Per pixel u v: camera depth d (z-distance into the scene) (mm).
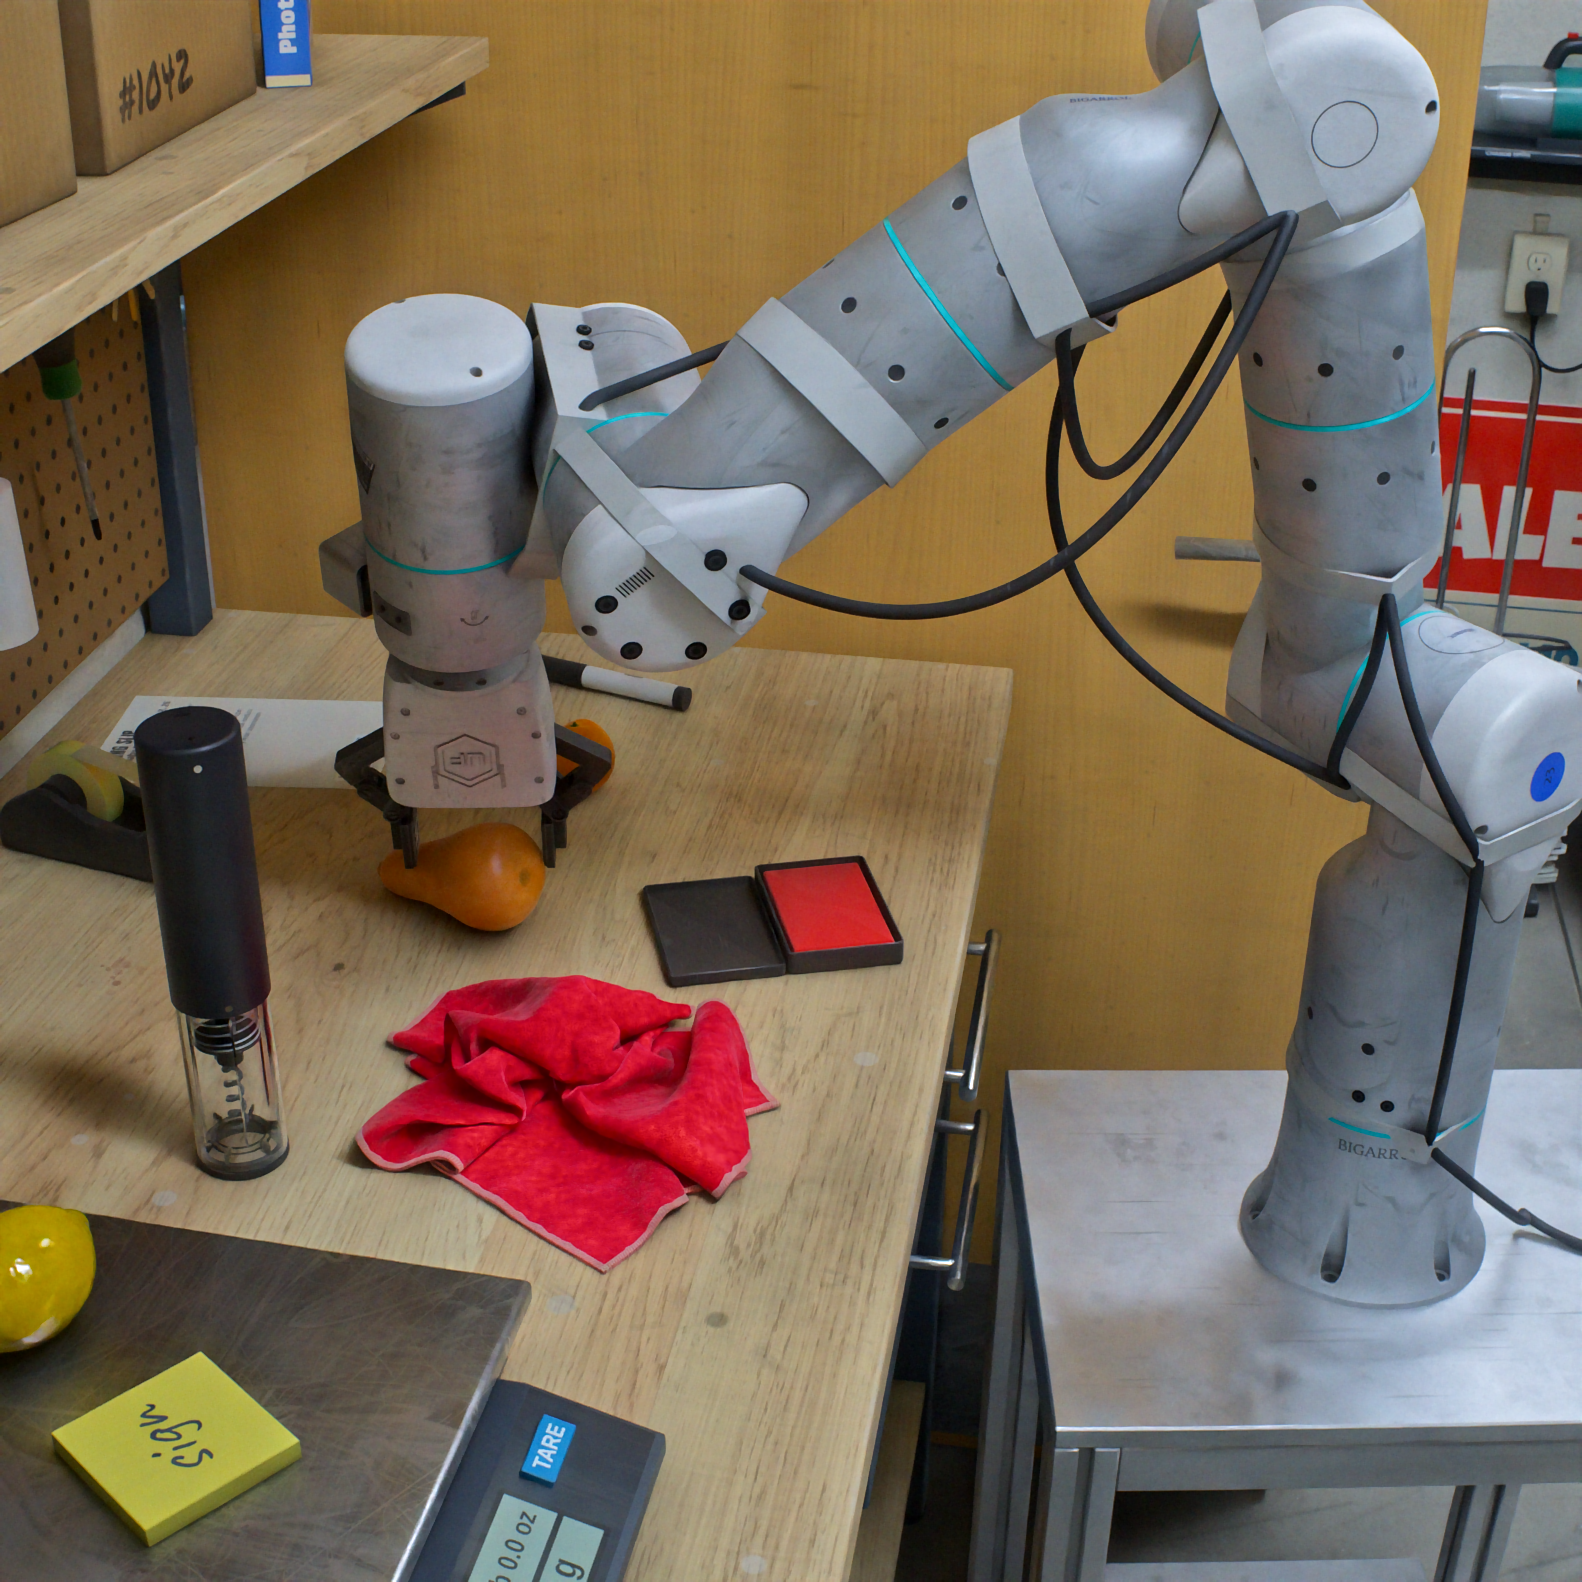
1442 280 1595
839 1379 1050
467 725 1301
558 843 1398
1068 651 1788
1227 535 1717
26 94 1085
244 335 1801
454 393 1125
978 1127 1678
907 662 1764
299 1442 922
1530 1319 1366
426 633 1229
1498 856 1221
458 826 1522
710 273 1702
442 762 1320
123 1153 1194
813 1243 1139
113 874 1458
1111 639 1247
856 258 1063
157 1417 931
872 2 1585
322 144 1287
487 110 1676
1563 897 3187
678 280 1710
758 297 1704
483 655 1243
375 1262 1040
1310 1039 1353
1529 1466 1304
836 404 1055
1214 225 1023
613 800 1557
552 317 1191
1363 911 1284
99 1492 900
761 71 1623
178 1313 1005
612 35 1632
